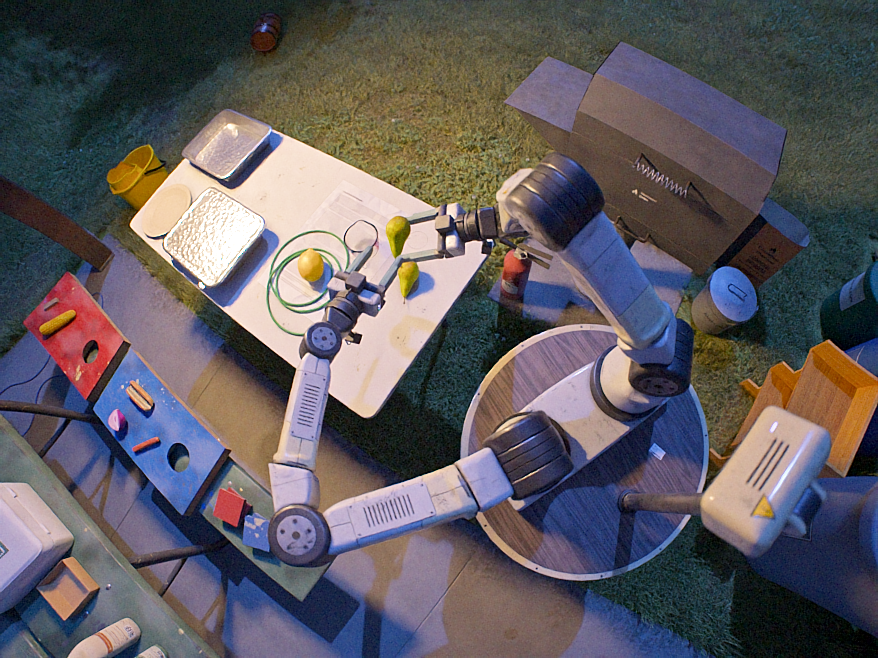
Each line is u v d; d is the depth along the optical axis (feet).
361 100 8.154
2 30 10.043
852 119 7.809
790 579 4.195
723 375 5.991
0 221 7.686
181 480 4.209
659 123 3.314
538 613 5.060
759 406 4.927
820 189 7.119
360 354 3.865
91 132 8.498
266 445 5.961
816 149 7.525
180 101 8.581
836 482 4.022
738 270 5.724
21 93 9.136
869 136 7.647
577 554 2.770
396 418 6.041
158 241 4.398
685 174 3.398
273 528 2.018
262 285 4.129
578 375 3.048
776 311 6.311
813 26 9.132
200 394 6.239
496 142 7.507
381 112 8.036
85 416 5.254
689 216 3.774
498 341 6.224
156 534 5.470
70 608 2.999
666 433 3.027
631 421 2.916
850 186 7.226
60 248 7.407
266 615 5.091
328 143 7.640
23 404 4.317
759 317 6.259
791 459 1.150
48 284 7.077
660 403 2.954
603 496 2.902
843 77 8.300
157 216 4.523
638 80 3.369
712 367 6.059
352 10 9.557
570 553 2.776
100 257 6.932
